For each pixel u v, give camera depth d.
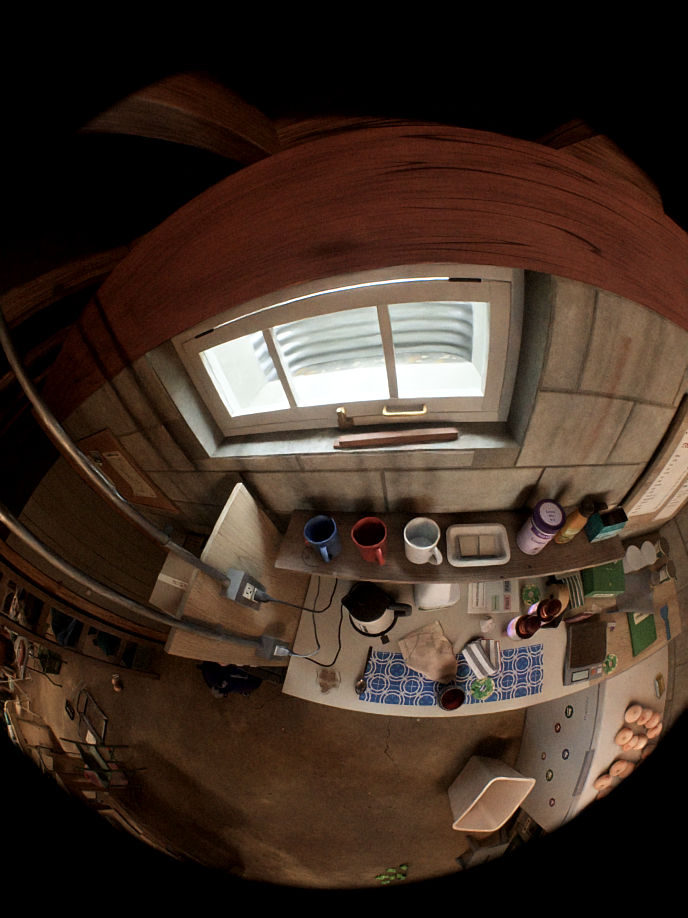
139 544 1.451
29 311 0.111
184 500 0.928
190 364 0.534
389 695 0.552
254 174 0.155
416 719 0.902
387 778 0.593
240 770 0.665
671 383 0.147
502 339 0.357
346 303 0.384
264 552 0.650
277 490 0.698
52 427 0.153
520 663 0.483
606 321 0.179
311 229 0.225
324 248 0.245
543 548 0.455
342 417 0.543
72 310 0.350
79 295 0.317
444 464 0.499
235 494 0.550
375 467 0.548
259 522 0.638
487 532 0.536
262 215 0.209
